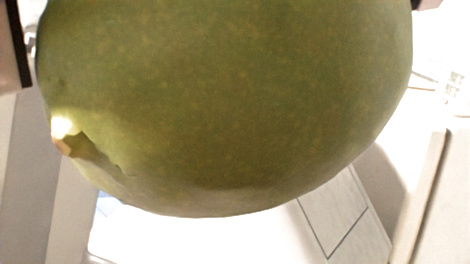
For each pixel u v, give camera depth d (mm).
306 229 1006
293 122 122
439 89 1459
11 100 1209
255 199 134
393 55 133
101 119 122
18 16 125
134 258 1068
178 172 124
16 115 1220
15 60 132
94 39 118
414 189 1342
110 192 138
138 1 117
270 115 120
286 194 137
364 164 1430
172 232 1042
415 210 1361
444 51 2065
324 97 123
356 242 1146
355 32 125
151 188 130
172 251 1046
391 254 1372
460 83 1409
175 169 124
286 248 993
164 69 116
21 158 1247
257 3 116
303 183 134
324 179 139
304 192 142
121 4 117
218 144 120
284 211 992
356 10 125
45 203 1321
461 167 1389
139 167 126
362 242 1169
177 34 115
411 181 1339
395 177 1367
